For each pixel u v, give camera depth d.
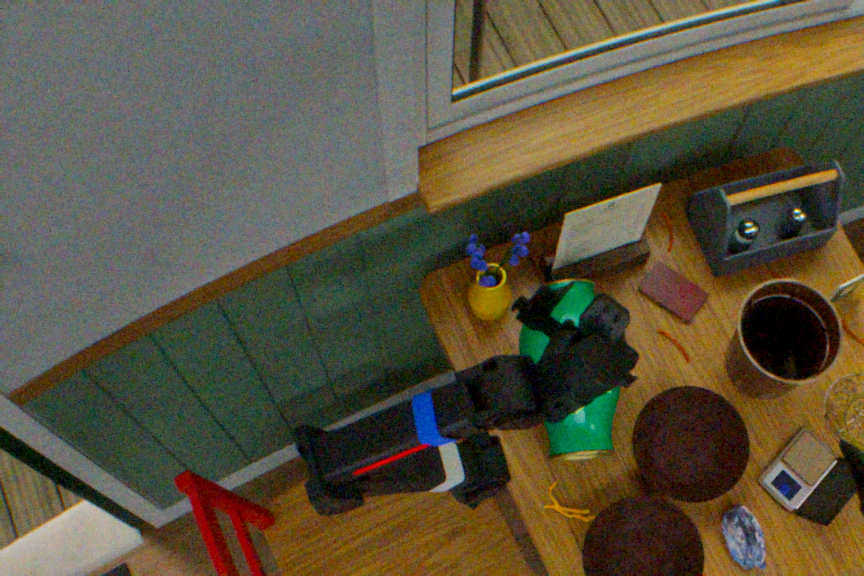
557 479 1.505
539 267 1.540
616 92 1.366
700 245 1.598
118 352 1.249
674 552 1.523
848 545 1.592
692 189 1.614
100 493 1.740
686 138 1.578
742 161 1.642
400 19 0.912
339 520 1.711
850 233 2.512
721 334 1.591
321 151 1.092
